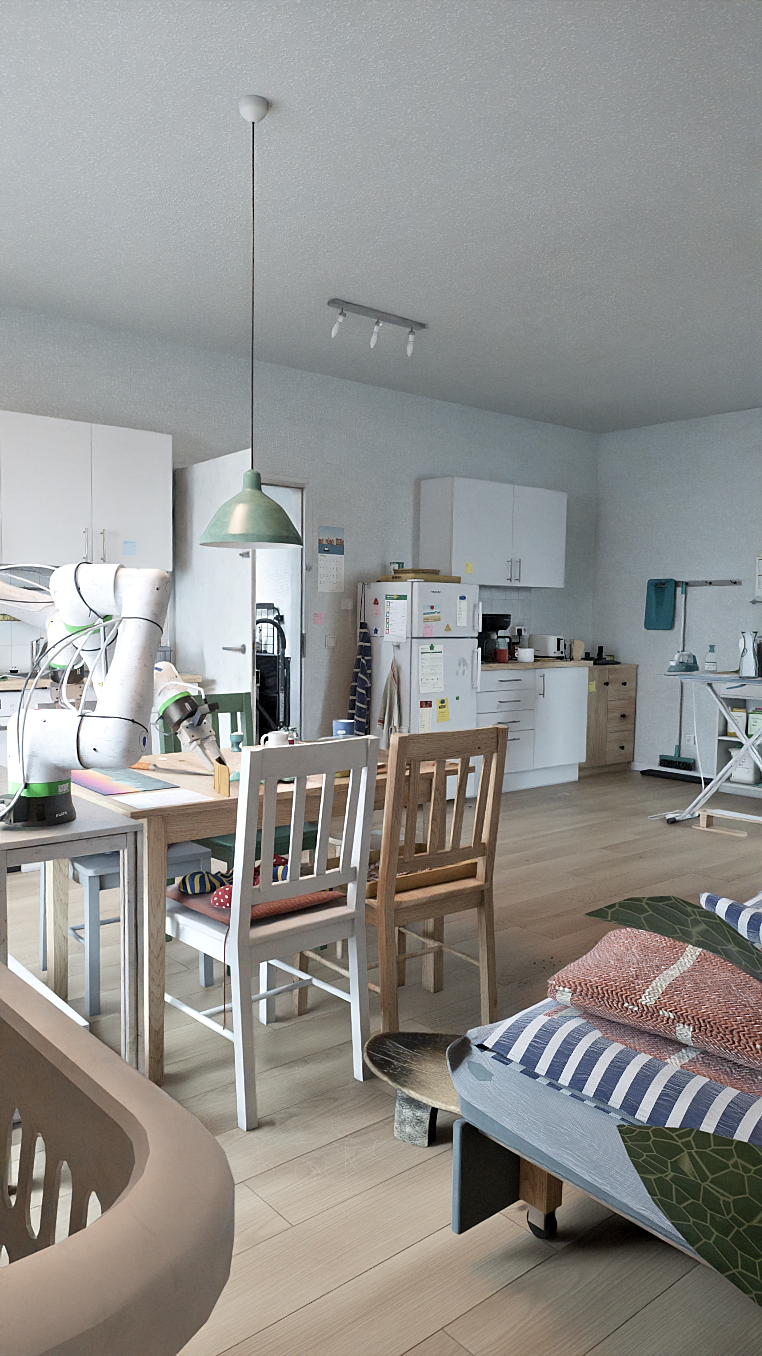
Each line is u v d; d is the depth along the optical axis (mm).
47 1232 418
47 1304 272
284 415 5848
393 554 6498
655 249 3898
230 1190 335
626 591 7697
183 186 3378
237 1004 2256
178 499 5334
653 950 1781
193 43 2527
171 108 2855
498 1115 1682
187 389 5412
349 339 5236
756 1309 1695
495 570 6682
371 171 3245
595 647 7954
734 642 6996
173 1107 381
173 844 3168
